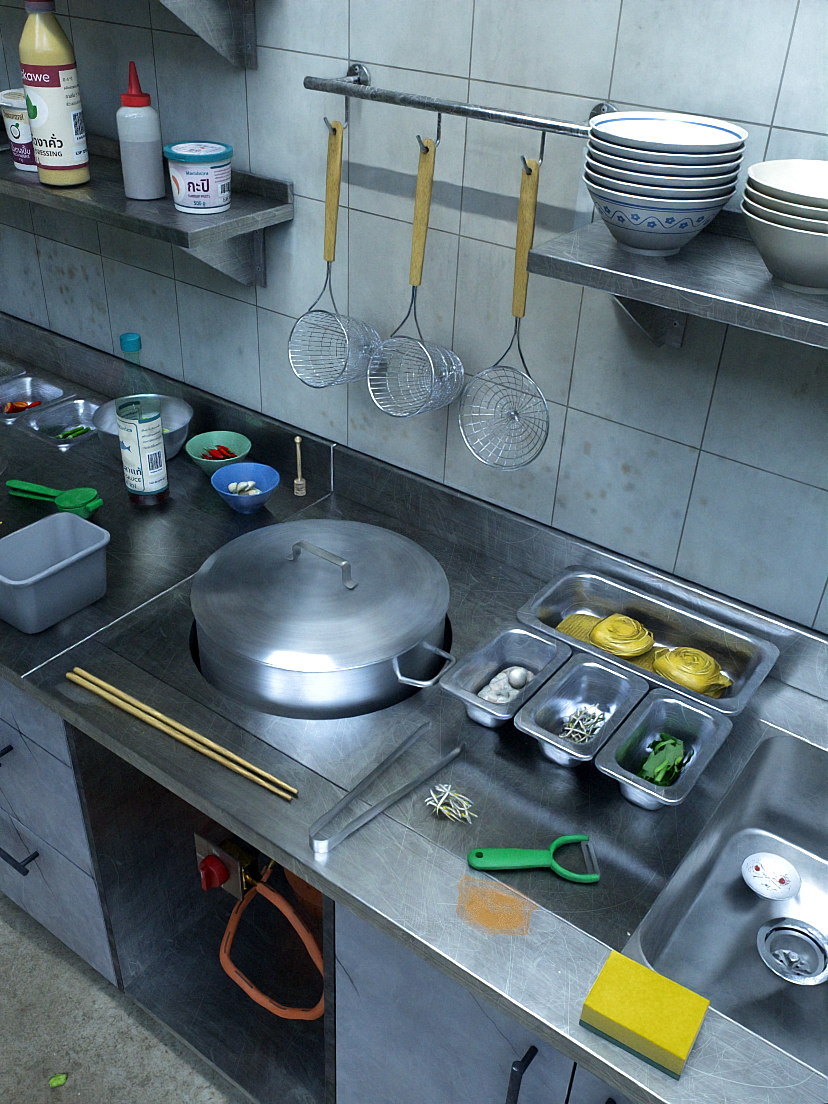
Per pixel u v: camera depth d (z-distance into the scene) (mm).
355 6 1362
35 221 1986
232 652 1296
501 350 1461
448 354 1439
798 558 1323
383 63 1374
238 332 1776
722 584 1409
